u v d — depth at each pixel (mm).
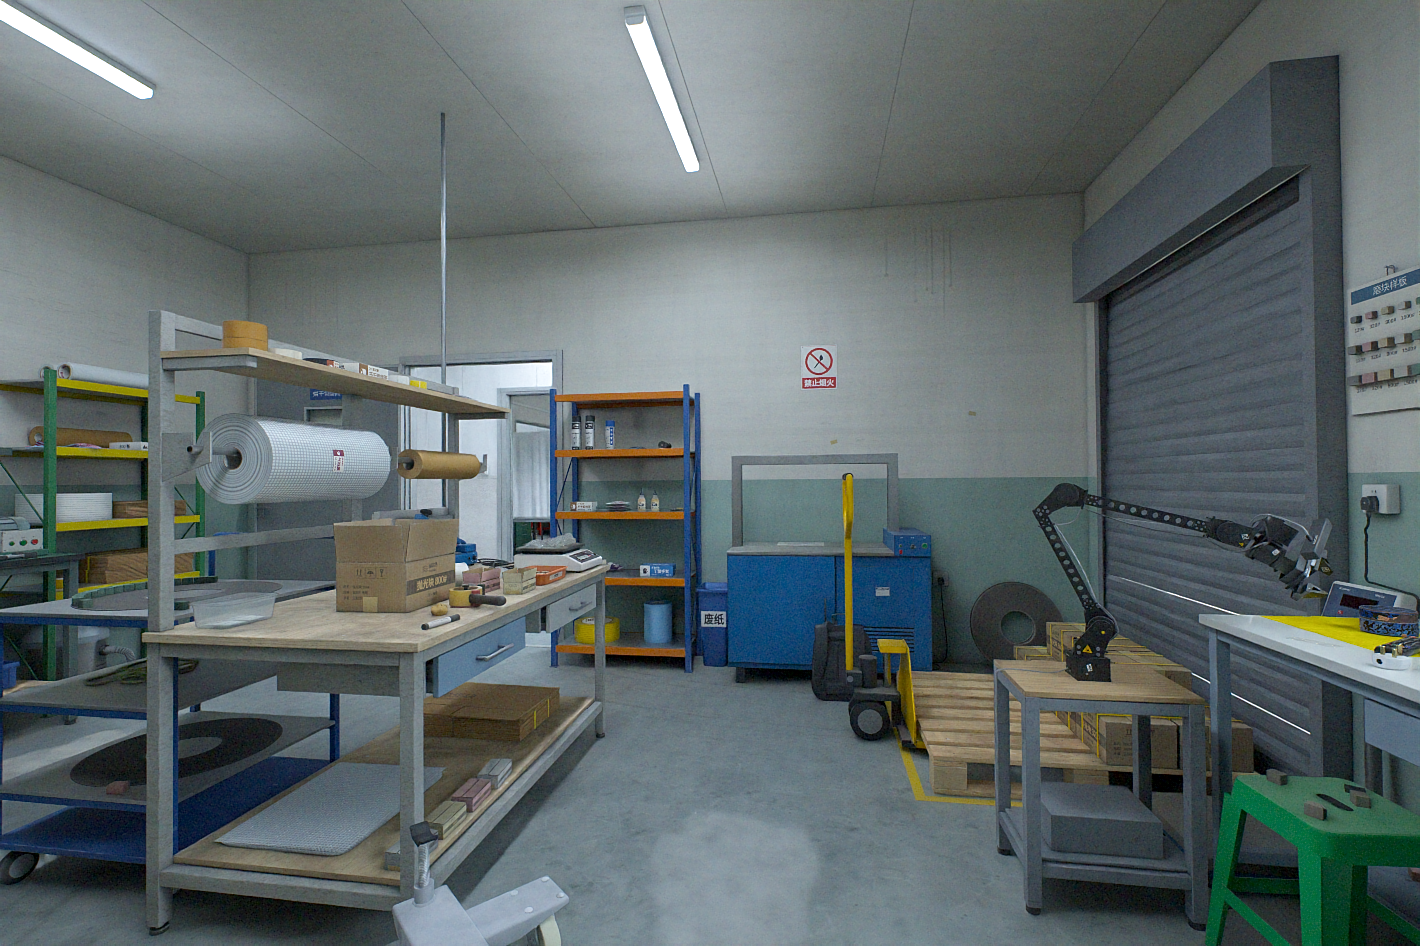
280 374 1975
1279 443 2309
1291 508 2240
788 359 4323
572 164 3637
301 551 4752
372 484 2207
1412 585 1843
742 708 3342
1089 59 2762
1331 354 2072
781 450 4324
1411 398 1824
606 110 3112
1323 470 2072
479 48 2661
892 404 4211
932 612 4156
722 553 4381
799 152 3525
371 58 2718
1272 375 2339
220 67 2769
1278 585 2300
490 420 6404
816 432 4288
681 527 4428
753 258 4369
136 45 2626
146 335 4236
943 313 4166
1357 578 2029
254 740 2216
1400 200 1868
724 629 4074
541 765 2306
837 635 3443
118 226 4071
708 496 4401
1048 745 2500
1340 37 2073
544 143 3410
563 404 4576
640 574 4124
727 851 2051
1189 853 1688
